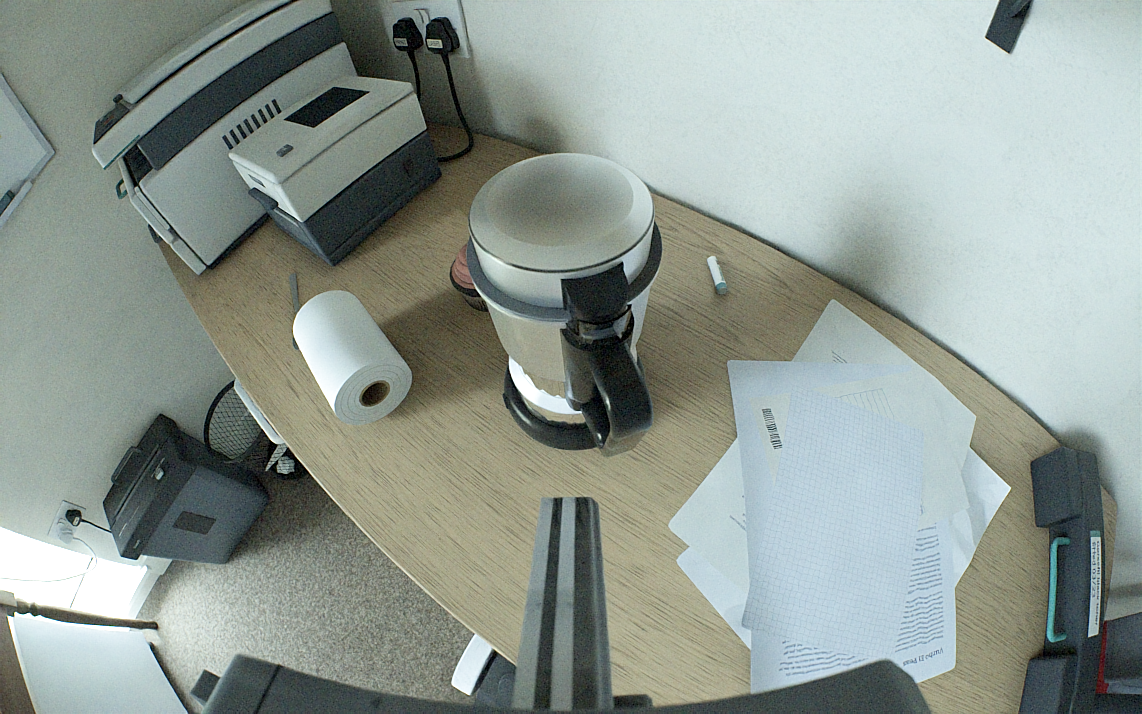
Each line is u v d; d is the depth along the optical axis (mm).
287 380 364
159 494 654
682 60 323
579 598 67
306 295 417
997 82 153
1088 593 146
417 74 507
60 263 416
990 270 263
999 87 154
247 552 953
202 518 800
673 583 267
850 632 231
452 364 362
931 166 247
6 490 354
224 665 778
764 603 250
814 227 379
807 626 239
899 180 278
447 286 406
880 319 363
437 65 499
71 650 416
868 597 242
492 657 729
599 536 87
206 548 845
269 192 357
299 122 359
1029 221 203
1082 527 181
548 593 69
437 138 553
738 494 294
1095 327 189
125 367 651
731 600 257
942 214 268
